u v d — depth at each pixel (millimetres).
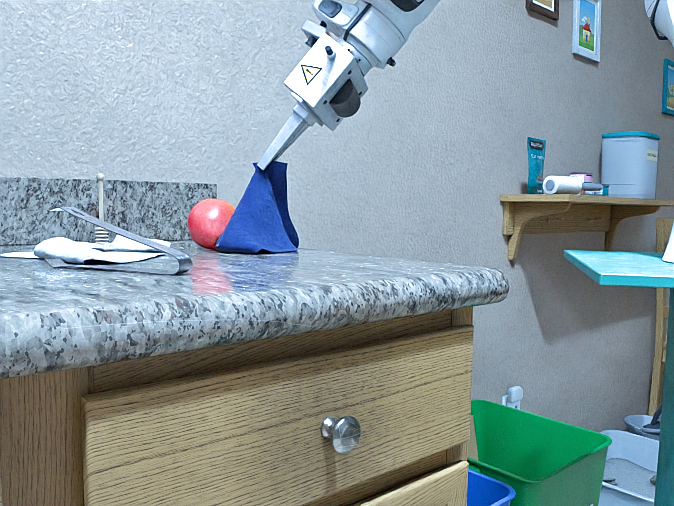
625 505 1761
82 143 965
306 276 556
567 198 1568
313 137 1273
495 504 1052
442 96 1534
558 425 1467
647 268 619
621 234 2267
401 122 1443
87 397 378
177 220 1060
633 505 1741
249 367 458
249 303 439
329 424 502
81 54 953
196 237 846
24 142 908
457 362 619
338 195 1329
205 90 1102
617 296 2281
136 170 1027
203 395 429
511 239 1759
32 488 376
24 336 337
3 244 879
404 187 1465
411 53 1450
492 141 1687
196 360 447
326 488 512
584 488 1294
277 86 1204
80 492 396
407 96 1450
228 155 1143
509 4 1700
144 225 1021
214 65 1110
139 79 1019
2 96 883
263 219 841
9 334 333
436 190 1543
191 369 445
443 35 1522
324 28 834
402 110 1442
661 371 2402
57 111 936
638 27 2260
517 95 1753
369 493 579
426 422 593
